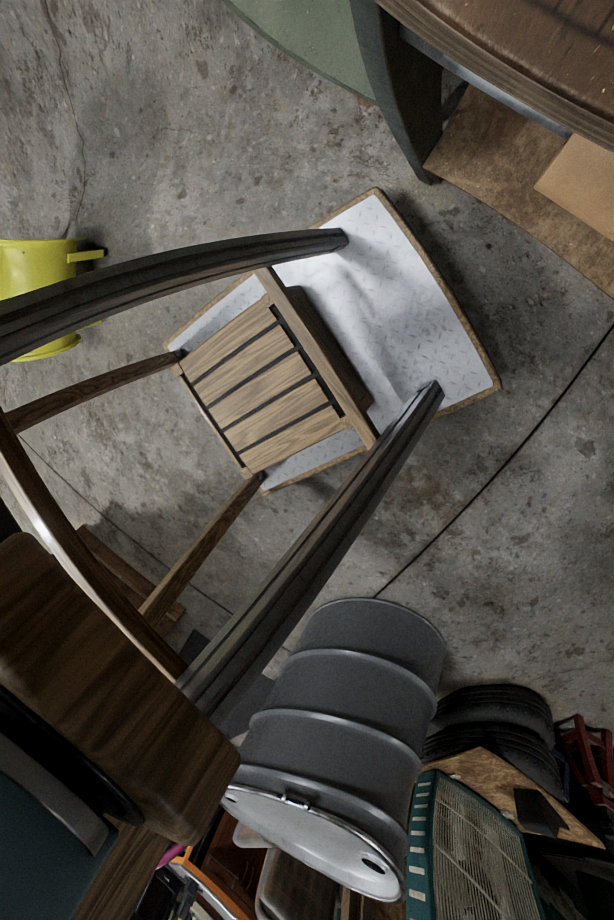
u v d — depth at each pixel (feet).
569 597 4.111
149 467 5.471
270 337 2.888
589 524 3.667
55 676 0.389
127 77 3.197
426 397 2.872
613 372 2.973
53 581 0.455
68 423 5.761
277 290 2.359
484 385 3.000
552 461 3.573
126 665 0.470
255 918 10.444
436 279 2.774
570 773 5.201
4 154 4.047
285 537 5.149
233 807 3.708
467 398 3.099
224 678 1.230
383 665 4.206
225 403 3.267
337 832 3.000
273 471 4.049
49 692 0.375
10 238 4.607
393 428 2.599
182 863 9.273
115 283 1.344
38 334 1.132
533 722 4.495
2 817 0.458
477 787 4.460
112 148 3.553
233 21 2.751
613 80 0.563
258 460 3.400
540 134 1.917
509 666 4.895
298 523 4.976
